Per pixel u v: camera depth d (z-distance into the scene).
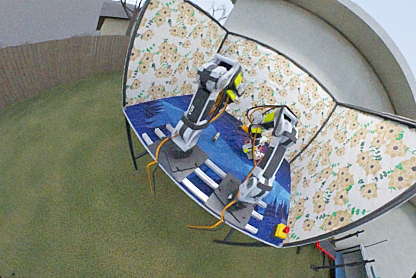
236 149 0.667
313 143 0.590
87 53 1.182
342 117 0.289
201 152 0.507
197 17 0.422
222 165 0.527
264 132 0.914
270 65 0.670
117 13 1.494
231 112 1.044
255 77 0.791
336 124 0.347
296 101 0.647
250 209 0.336
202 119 0.346
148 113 0.601
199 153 0.497
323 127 0.518
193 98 0.329
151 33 0.345
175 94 0.892
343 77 0.325
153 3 0.186
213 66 0.249
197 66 0.843
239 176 0.508
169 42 0.478
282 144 0.288
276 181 0.565
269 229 0.285
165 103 0.757
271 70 0.684
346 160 0.173
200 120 0.341
